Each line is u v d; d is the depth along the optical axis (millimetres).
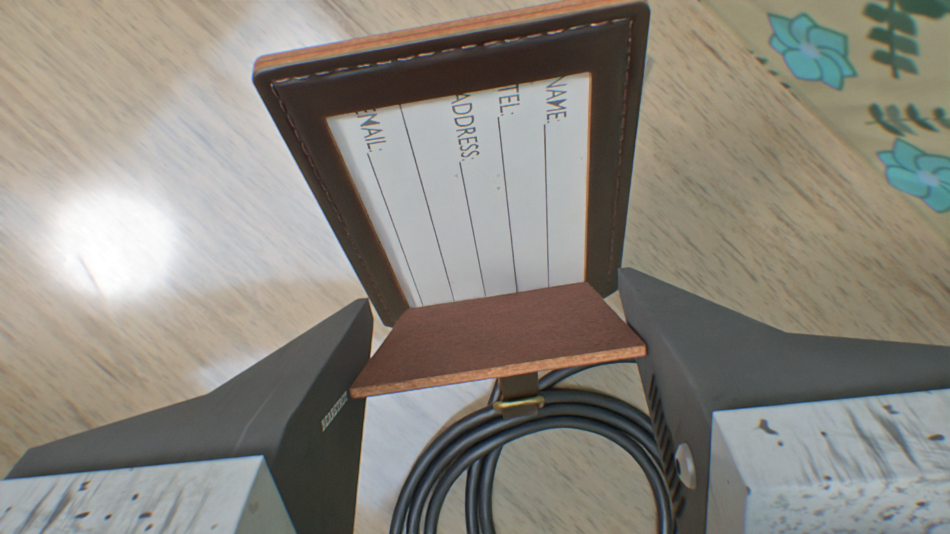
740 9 284
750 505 65
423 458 306
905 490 64
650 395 111
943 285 316
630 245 310
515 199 153
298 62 112
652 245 310
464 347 126
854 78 264
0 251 300
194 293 304
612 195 152
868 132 286
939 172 272
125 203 301
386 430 311
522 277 182
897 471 64
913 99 248
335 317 128
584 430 308
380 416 311
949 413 69
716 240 311
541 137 136
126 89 297
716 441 74
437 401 311
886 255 314
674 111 306
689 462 86
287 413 89
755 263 312
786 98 308
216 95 299
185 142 300
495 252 171
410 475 307
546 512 316
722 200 310
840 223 312
